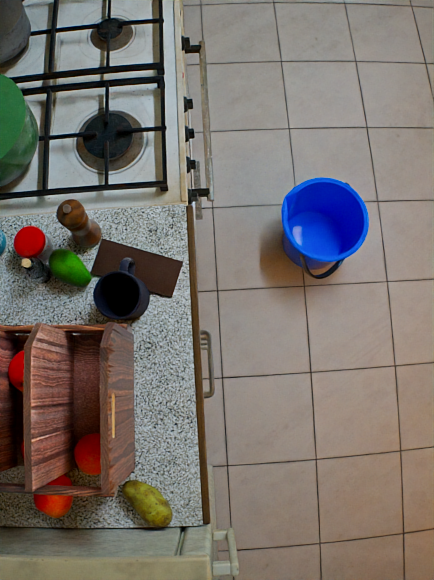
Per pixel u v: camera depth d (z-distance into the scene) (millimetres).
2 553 800
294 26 2134
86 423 991
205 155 1318
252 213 2001
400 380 1905
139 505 938
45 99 1154
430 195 2016
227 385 1903
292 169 2029
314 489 1844
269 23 2136
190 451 995
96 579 775
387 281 1966
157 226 1063
